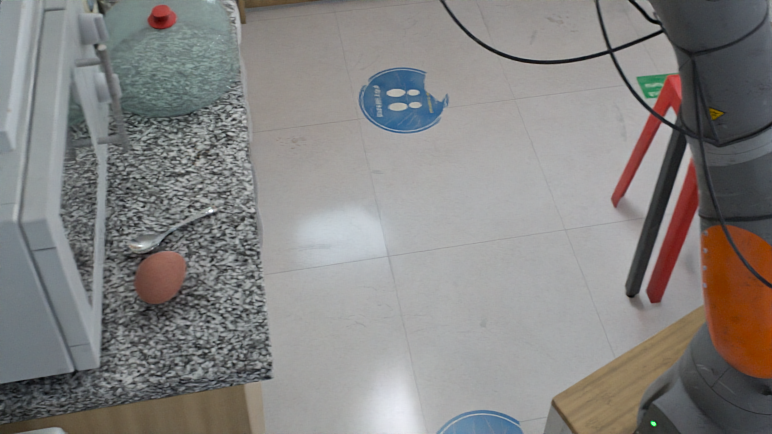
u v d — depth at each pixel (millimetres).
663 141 2756
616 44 3054
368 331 2294
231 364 1153
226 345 1171
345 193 2597
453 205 2574
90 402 1130
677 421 1314
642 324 2322
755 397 1277
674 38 1041
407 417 2140
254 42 3028
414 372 2219
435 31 3083
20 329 1050
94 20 1252
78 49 1225
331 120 2791
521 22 3123
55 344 1081
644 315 2340
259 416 1634
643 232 2221
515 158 2699
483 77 2933
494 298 2367
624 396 1517
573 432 1485
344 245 2473
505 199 2592
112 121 1436
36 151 1004
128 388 1128
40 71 1091
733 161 1093
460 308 2345
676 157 2027
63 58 1118
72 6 1216
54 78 1083
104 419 1161
